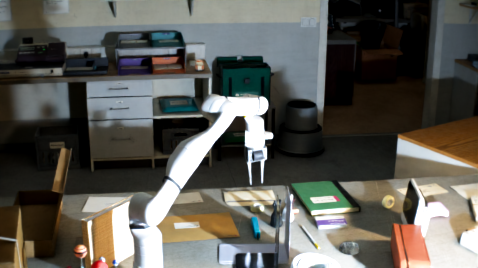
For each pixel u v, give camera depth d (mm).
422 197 2396
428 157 3525
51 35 5417
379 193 2890
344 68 7105
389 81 8373
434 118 6186
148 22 5510
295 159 5554
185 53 5192
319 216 2660
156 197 1996
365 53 8271
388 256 2333
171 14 5518
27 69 4888
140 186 4950
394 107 7171
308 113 5565
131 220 2035
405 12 8776
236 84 5360
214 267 2255
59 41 5444
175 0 5485
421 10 8750
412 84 8239
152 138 5196
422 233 2283
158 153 5345
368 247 2401
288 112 5624
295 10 5665
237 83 5359
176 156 2068
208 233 2497
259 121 2493
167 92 5693
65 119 5668
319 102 5958
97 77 4943
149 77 5004
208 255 2338
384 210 2716
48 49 5068
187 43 5568
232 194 2852
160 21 5523
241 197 2822
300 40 5758
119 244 2261
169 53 5497
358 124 6540
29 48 5064
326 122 6594
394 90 7917
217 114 2148
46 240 2273
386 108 7127
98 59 5193
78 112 5615
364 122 6609
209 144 2120
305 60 5824
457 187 2950
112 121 5102
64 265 2242
